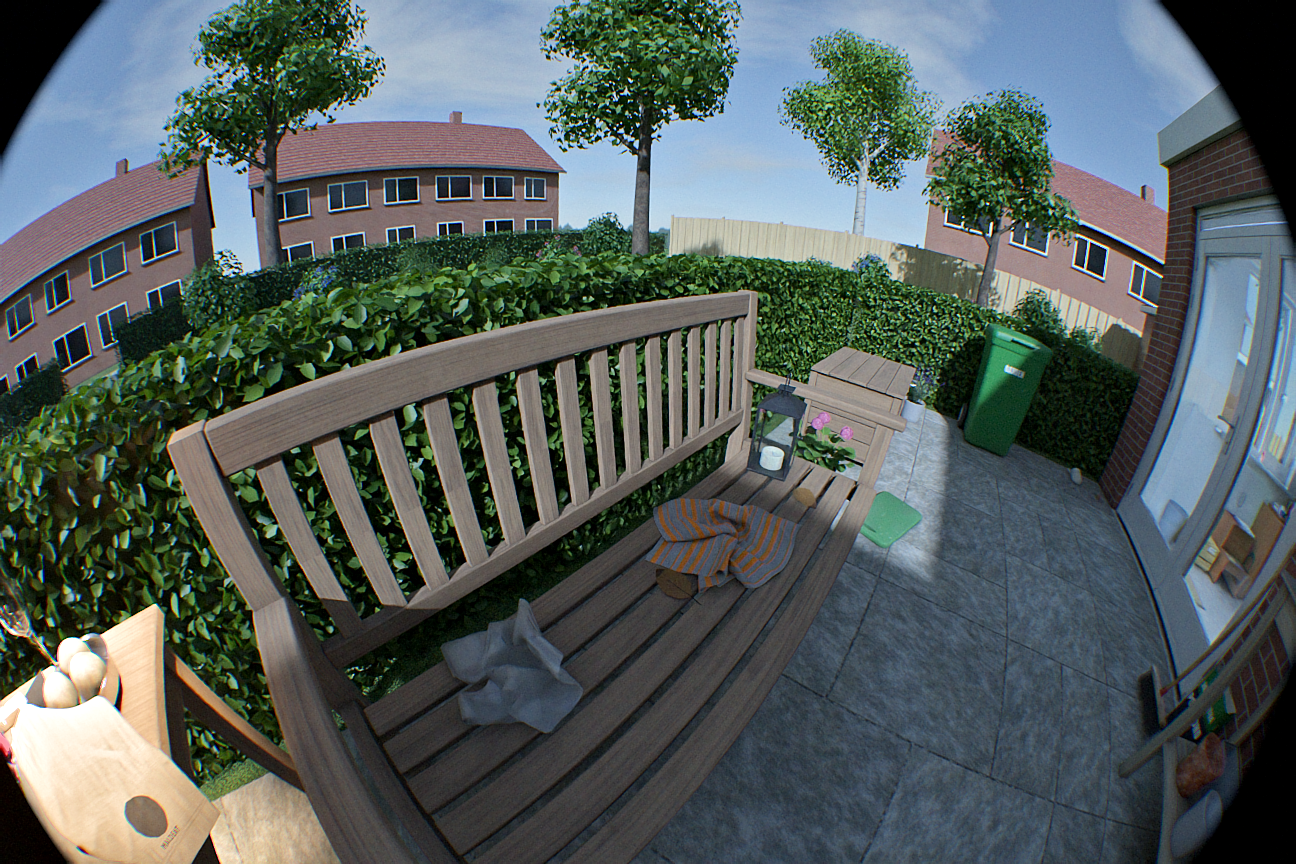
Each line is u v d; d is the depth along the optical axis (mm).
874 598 1231
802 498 1037
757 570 803
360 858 176
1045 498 1735
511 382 957
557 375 716
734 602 746
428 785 404
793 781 728
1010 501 1722
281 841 418
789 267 1928
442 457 579
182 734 195
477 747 471
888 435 1010
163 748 134
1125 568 1097
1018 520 1564
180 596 478
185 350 415
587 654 636
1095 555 1238
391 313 671
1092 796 349
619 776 453
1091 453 1930
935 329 2663
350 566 755
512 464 1142
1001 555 1354
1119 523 1431
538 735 508
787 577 796
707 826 650
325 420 421
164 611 404
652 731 517
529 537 749
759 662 621
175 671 247
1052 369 2084
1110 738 469
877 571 1344
